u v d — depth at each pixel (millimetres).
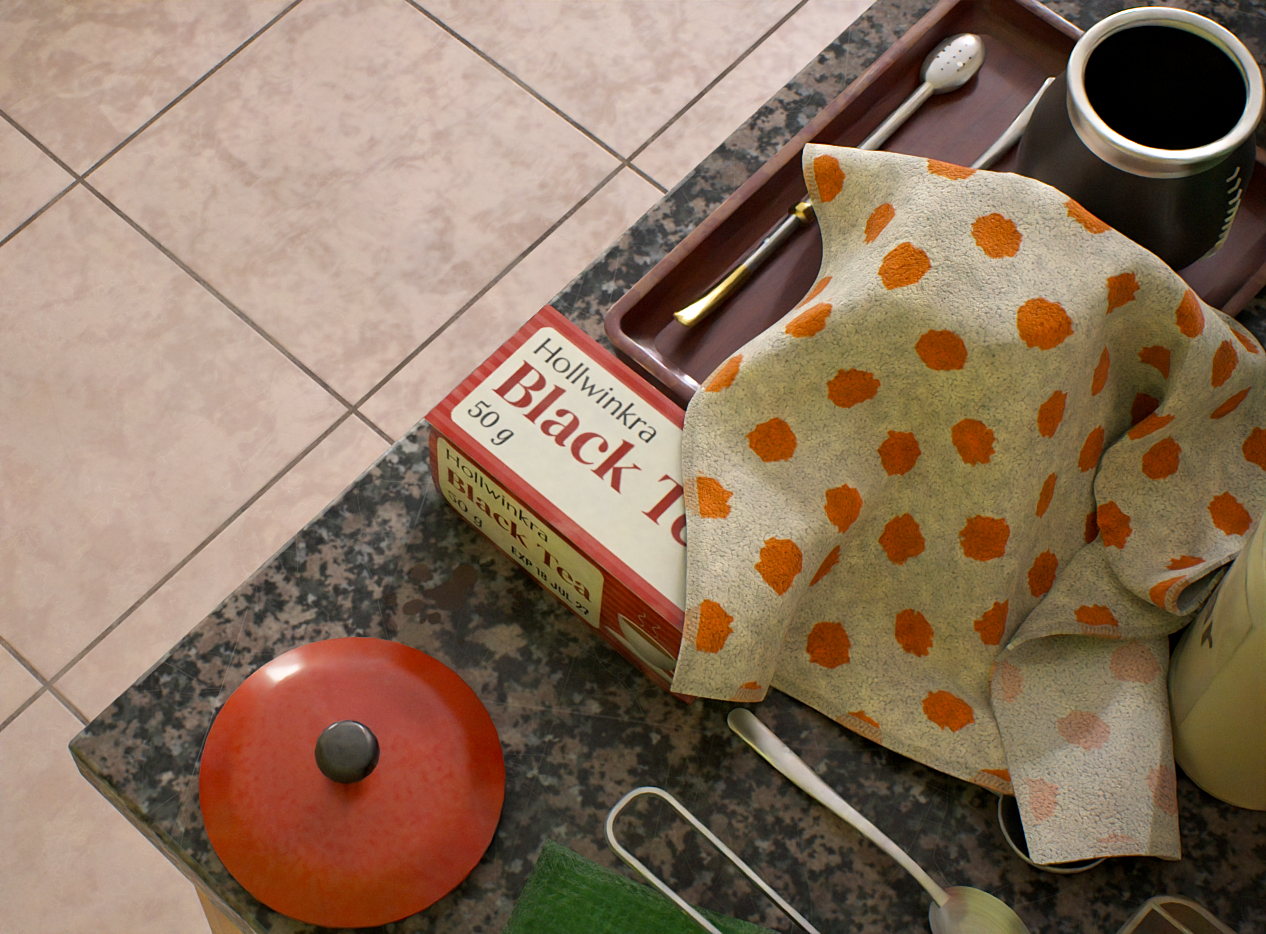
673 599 793
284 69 2050
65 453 1876
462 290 1935
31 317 1938
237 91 2040
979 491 809
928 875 808
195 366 1910
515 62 2044
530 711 842
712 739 834
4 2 2097
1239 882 803
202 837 824
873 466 823
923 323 795
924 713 823
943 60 953
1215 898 800
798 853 813
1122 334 826
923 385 810
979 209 811
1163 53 867
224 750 821
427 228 1965
